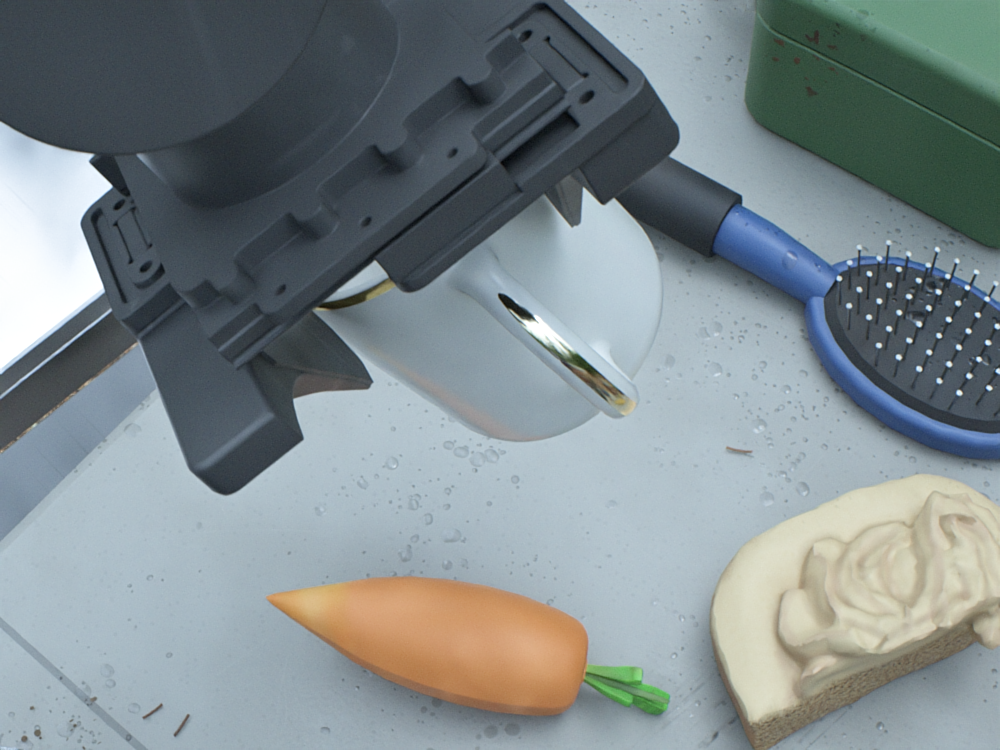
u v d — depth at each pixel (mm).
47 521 671
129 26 230
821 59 622
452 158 305
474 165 304
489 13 356
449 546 637
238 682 630
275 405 336
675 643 606
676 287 663
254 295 322
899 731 577
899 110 614
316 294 315
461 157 304
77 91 234
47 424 1258
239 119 314
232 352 327
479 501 642
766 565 577
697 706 595
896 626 537
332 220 316
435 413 659
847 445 623
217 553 652
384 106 318
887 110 619
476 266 417
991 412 598
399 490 649
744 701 561
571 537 629
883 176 652
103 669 642
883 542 566
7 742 637
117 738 630
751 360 644
